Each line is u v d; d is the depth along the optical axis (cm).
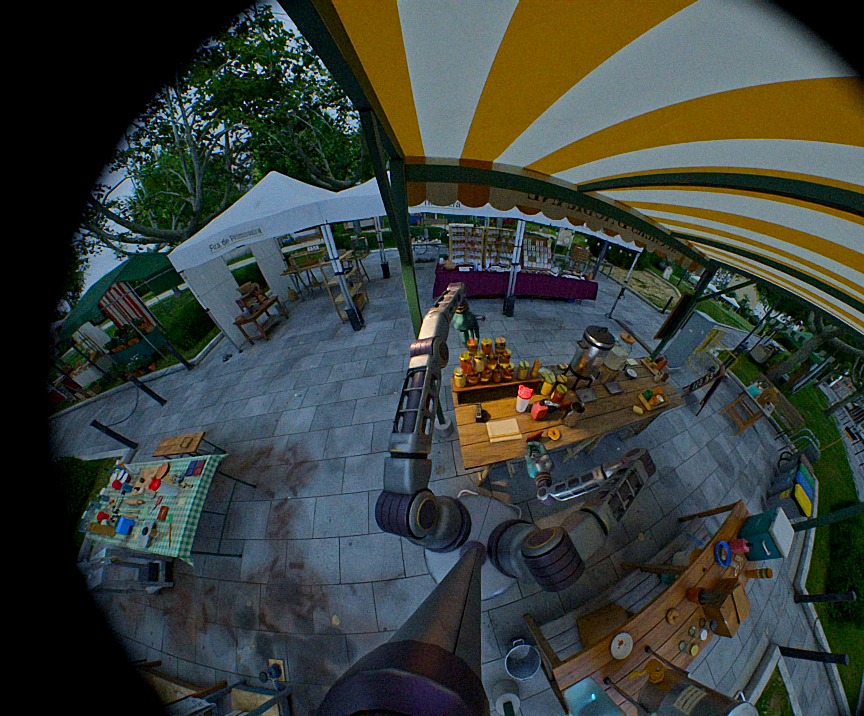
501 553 46.2
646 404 159.9
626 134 25.4
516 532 48.0
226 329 177.2
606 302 568.3
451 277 341.5
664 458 221.2
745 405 322.5
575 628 86.8
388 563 115.3
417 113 24.1
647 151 30.0
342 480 147.5
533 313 415.1
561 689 40.0
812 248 22.3
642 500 181.7
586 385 166.4
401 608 95.7
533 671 69.6
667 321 181.7
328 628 68.6
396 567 114.9
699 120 12.7
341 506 132.8
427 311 361.7
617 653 50.3
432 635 5.1
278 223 129.1
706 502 182.8
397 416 48.3
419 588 108.8
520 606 111.5
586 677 43.6
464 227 321.9
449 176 54.3
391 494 39.0
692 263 133.8
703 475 209.3
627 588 105.4
